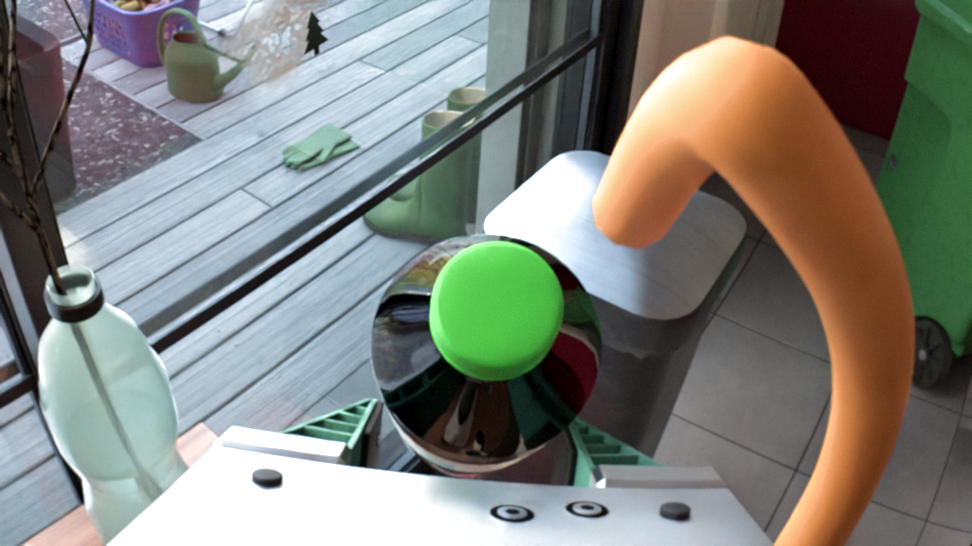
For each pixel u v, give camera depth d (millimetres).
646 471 159
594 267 962
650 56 1563
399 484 147
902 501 1196
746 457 1379
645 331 903
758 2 2331
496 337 168
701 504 136
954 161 1394
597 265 963
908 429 1357
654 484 153
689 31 1536
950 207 1401
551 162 1191
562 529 127
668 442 1438
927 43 1486
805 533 50
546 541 122
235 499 132
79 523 556
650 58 1566
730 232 1014
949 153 1412
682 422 1480
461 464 221
